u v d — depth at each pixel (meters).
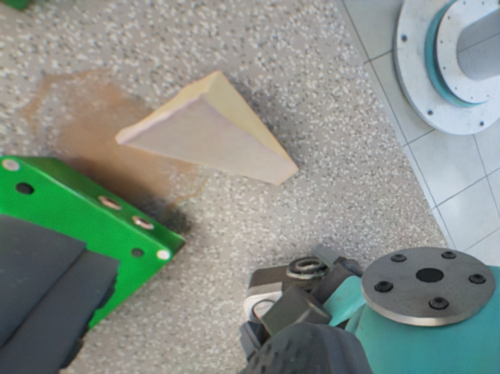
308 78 0.259
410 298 0.095
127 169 0.229
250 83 0.243
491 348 0.091
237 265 0.290
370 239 0.343
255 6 0.227
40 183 0.179
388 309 0.089
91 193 0.198
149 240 0.210
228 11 0.222
